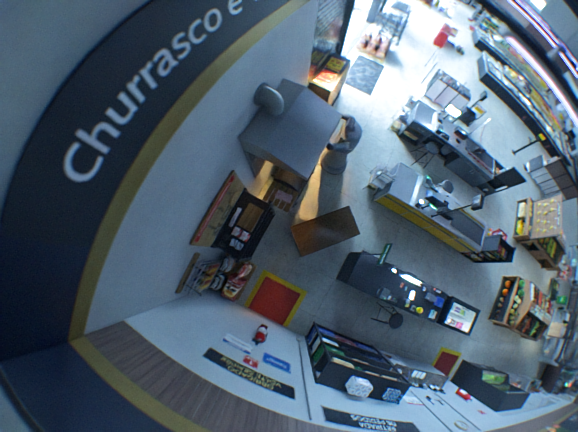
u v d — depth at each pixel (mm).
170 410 877
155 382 1080
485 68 5113
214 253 3554
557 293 3698
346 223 3993
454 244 4022
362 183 4615
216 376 1598
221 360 1902
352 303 4129
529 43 287
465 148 3922
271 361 2397
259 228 3528
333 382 2255
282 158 2332
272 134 2284
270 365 2293
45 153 468
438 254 4342
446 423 1584
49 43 263
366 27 5820
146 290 1833
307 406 1671
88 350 865
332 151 4020
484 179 4047
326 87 3518
